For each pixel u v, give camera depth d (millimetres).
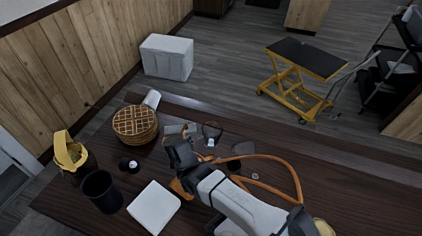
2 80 1504
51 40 1753
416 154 2171
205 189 432
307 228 316
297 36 3807
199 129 951
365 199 751
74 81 2077
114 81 2631
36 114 1812
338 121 2457
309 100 2687
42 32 1668
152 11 2975
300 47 2298
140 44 2925
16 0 1450
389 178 800
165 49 2636
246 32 3878
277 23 4147
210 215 707
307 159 856
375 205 737
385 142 2267
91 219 692
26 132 1770
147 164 830
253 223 339
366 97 2512
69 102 2090
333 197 754
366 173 818
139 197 698
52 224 707
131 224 684
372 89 2431
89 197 591
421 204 742
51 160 2060
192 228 679
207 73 3032
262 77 2990
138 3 2648
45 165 2014
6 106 1574
